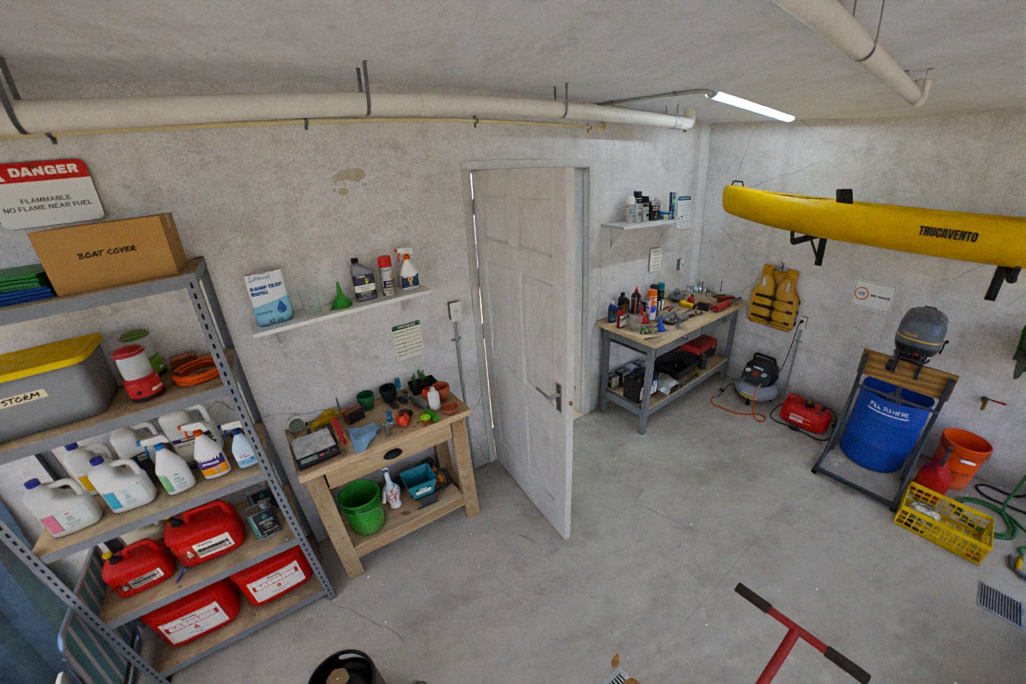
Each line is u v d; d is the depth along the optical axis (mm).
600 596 1924
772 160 3026
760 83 1722
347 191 1754
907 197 2371
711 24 1036
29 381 985
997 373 2216
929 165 2218
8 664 1239
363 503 2180
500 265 2110
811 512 2311
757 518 2315
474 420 2724
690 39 1177
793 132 2824
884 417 2431
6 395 958
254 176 1492
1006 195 1960
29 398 996
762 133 3014
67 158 1106
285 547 1647
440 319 2310
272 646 1652
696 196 3528
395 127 1784
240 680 1504
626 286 3283
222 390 1307
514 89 2001
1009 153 1894
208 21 827
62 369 1031
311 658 1615
